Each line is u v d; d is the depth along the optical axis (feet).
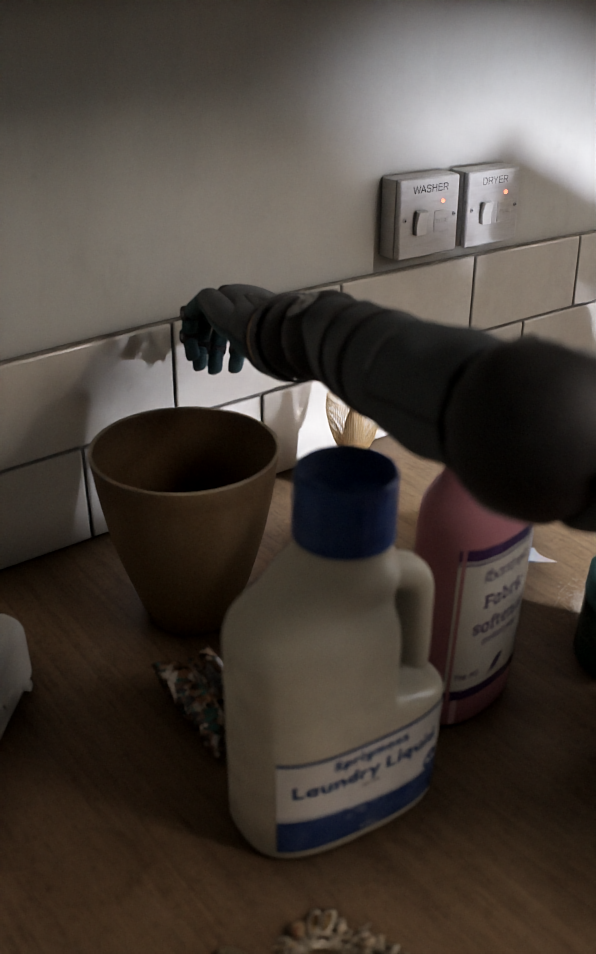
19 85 2.300
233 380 3.092
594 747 2.211
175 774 2.146
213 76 2.622
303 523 1.660
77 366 2.722
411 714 1.868
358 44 2.867
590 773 2.137
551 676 2.445
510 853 1.938
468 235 3.376
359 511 1.607
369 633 1.706
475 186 3.297
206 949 1.733
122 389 2.849
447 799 2.080
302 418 3.345
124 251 2.695
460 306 3.606
